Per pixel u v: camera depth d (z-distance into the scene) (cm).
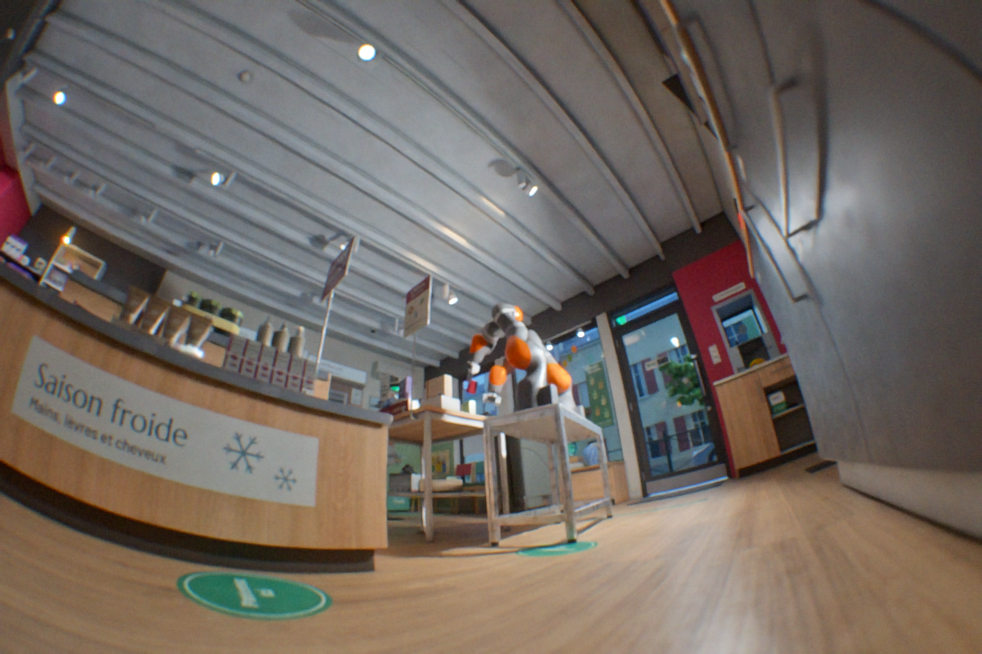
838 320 39.0
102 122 137.3
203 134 204.4
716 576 43.0
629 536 111.7
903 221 14.5
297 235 328.9
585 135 264.7
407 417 198.0
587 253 410.9
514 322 206.8
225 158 223.8
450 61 204.3
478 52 199.9
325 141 247.6
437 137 262.2
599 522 178.5
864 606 11.4
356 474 87.9
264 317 462.1
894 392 22.4
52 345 29.3
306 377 92.7
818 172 28.0
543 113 248.5
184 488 48.9
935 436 12.7
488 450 157.4
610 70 207.4
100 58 87.4
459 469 509.8
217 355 85.7
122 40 89.8
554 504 213.2
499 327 229.0
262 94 193.9
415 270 417.1
